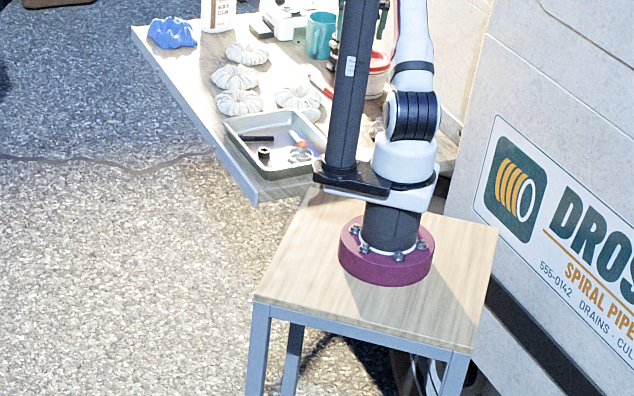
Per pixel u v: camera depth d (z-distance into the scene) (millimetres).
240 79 2278
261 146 2076
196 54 2428
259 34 2491
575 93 1646
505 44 1802
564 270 1771
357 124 1564
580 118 1647
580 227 1704
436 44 2110
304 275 1726
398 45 1547
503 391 2042
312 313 1664
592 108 1614
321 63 2397
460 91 2061
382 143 1592
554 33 1672
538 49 1718
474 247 1796
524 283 1898
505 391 2035
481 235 1826
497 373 2051
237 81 2264
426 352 1624
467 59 2012
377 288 1699
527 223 1849
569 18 1627
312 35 2380
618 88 1551
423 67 1531
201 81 2314
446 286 1705
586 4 1584
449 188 2087
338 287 1700
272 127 2138
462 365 1611
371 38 1468
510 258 1926
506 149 1865
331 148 1597
